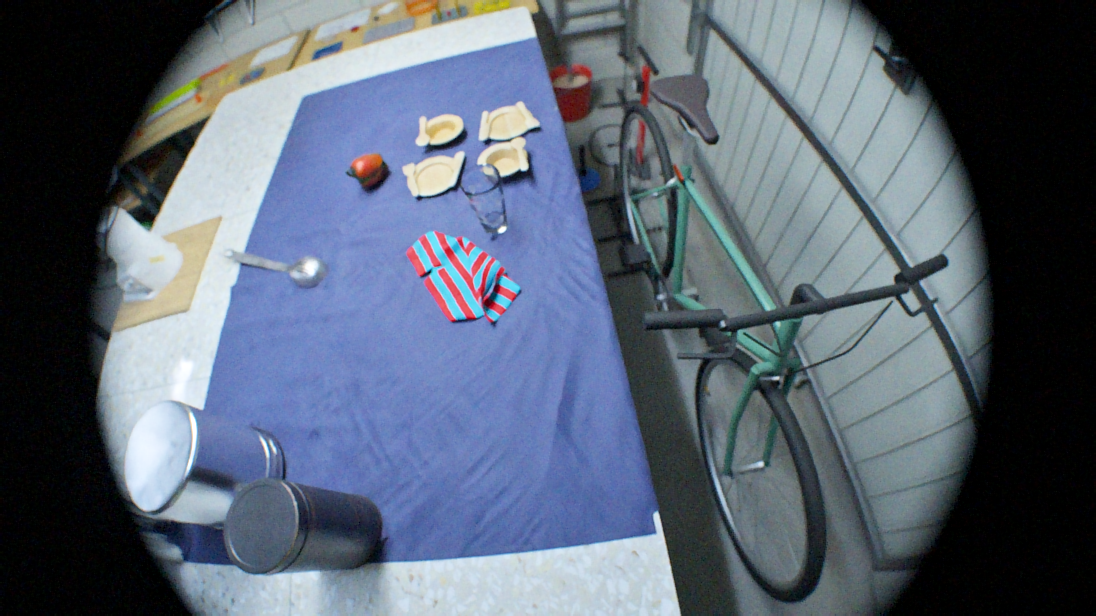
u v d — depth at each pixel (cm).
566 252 78.2
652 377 154.5
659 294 138.3
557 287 74.6
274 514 41.4
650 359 158.1
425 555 55.6
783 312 60.1
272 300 83.3
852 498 123.2
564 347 68.5
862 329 111.7
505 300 74.2
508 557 54.3
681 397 149.2
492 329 72.2
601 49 236.4
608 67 247.5
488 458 61.3
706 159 198.4
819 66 103.4
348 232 89.7
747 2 127.4
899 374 98.7
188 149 240.5
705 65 173.6
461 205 88.5
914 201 83.2
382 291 79.9
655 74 155.5
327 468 63.8
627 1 185.2
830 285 123.6
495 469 60.3
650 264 135.8
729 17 142.2
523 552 54.3
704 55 171.8
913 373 93.4
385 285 80.6
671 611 48.3
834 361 128.2
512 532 55.7
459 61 121.0
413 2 180.7
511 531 55.8
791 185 133.5
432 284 77.8
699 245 180.9
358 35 175.4
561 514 56.1
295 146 111.8
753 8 124.5
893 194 89.6
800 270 139.1
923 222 81.9
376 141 105.7
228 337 80.3
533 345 69.5
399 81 120.5
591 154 219.7
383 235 86.5
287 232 93.3
